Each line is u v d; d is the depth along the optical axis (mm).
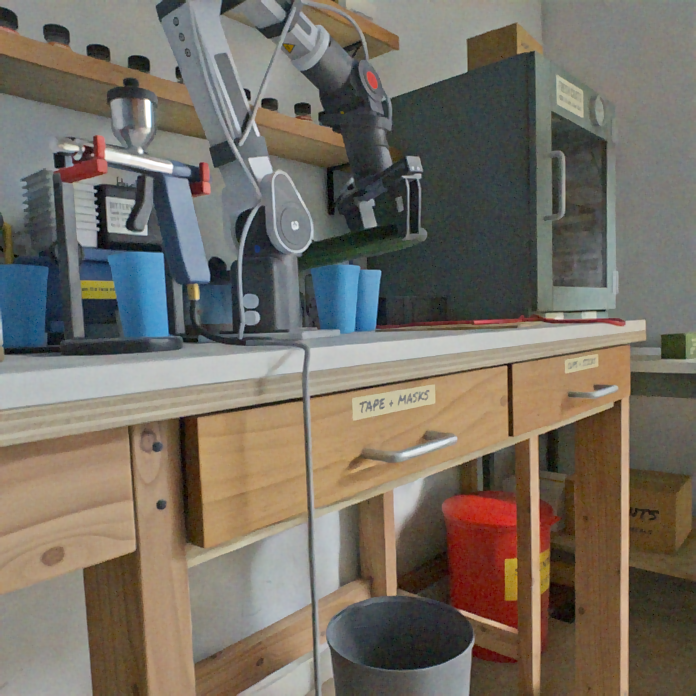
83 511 375
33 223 878
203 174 538
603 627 1167
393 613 1284
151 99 489
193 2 612
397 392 582
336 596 1484
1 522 340
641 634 1675
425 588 1782
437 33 1813
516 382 765
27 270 725
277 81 1359
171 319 576
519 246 1297
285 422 476
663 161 2084
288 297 710
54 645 1032
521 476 1341
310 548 455
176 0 610
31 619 1003
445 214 1412
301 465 490
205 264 550
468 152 1358
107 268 912
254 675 1284
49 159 1003
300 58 765
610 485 1134
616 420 1116
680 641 1633
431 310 1332
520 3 2194
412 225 811
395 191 795
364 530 1565
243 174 680
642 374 1661
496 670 1533
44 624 1019
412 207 806
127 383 367
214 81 626
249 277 685
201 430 418
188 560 449
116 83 915
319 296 884
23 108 971
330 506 561
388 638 1284
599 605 1168
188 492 431
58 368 340
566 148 1670
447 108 1384
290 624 1358
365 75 807
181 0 605
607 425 1128
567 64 2271
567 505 1949
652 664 1533
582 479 1169
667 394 1623
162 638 418
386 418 571
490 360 694
